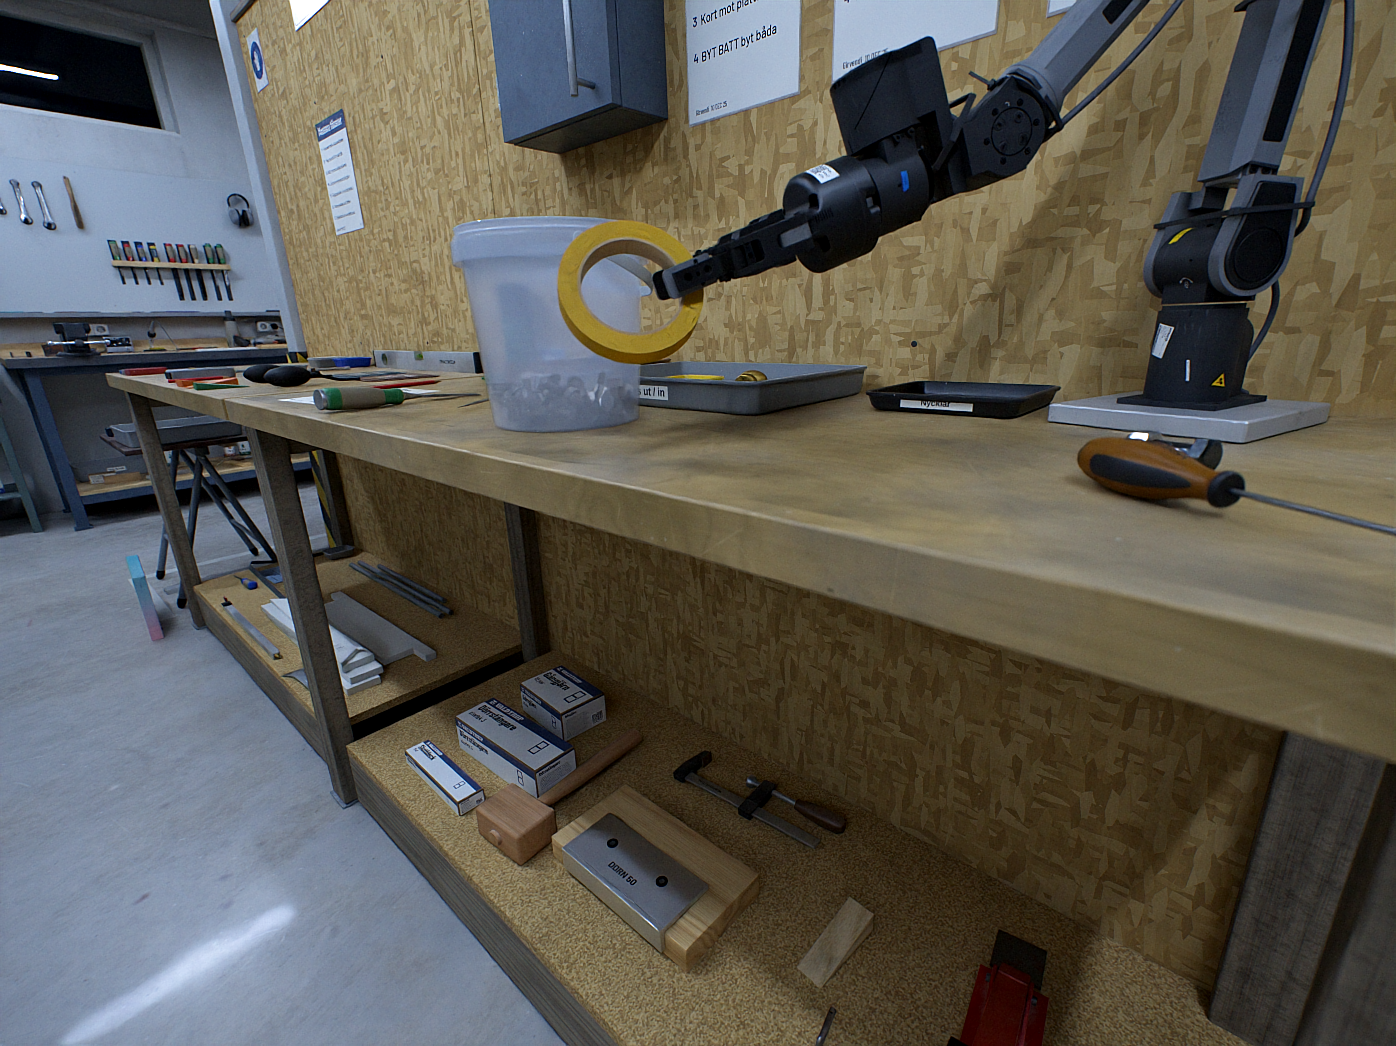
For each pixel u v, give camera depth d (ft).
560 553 5.213
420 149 5.143
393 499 7.286
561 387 2.355
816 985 2.742
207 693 6.127
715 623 4.166
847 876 3.264
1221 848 2.524
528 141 3.773
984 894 3.143
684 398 2.621
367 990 3.328
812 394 2.664
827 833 3.536
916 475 1.458
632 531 1.479
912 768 3.405
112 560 9.885
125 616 7.885
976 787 3.177
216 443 7.802
